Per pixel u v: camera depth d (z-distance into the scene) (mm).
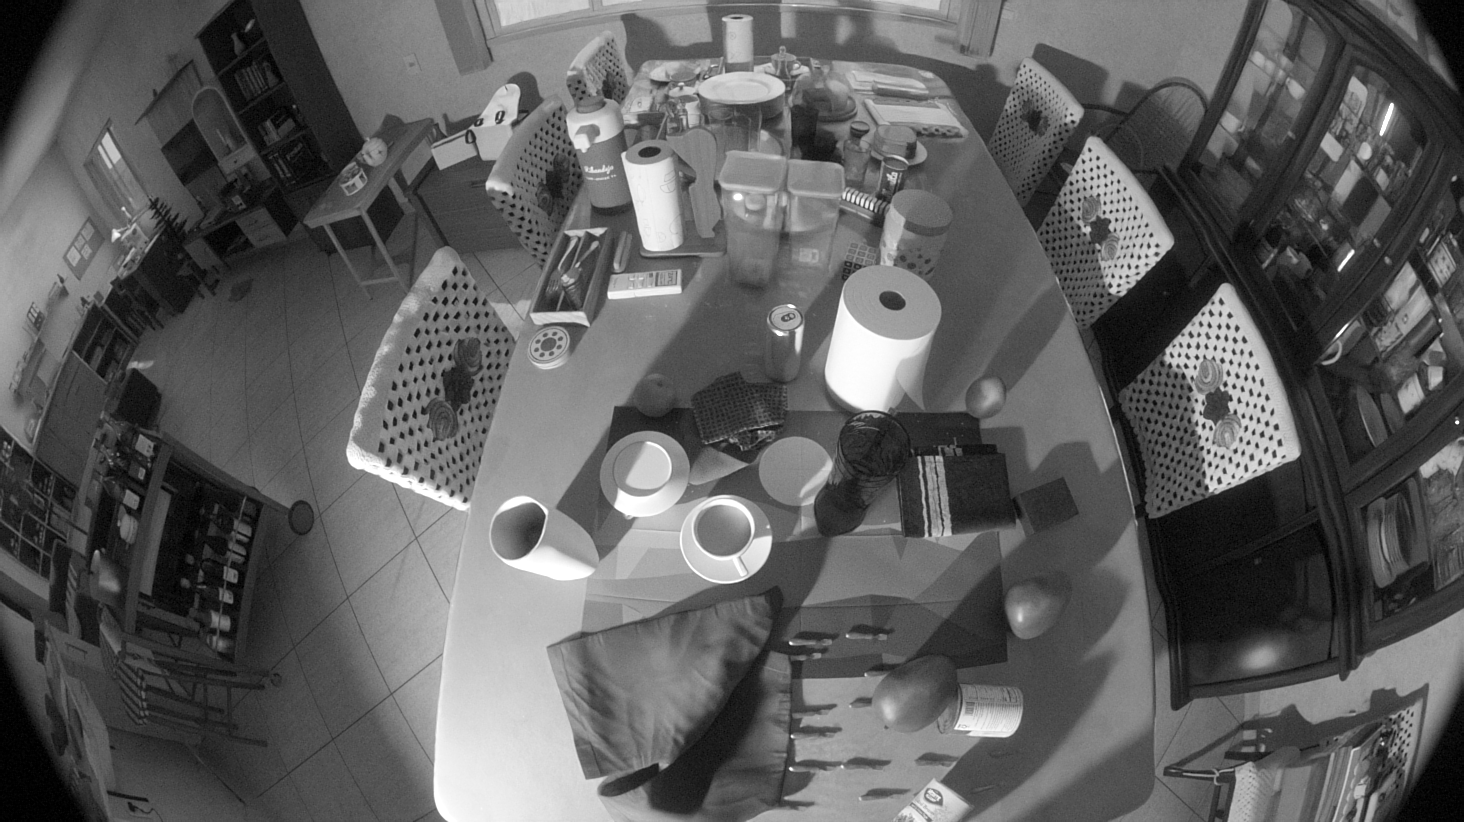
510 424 789
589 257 951
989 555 658
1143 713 474
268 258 2484
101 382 1711
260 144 1538
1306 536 632
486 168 1771
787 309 724
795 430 781
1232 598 891
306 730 1006
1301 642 538
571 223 1054
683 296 937
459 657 583
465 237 2041
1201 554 1066
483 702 556
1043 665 560
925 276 920
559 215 1189
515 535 607
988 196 1099
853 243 924
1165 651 1108
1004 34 1501
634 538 696
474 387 880
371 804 906
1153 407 960
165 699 682
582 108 853
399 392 664
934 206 821
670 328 897
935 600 630
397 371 662
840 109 1311
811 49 1723
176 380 1932
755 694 575
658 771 518
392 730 1079
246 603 1026
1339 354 591
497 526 563
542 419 803
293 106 1499
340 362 1879
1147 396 978
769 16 1599
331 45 1395
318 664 1160
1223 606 923
